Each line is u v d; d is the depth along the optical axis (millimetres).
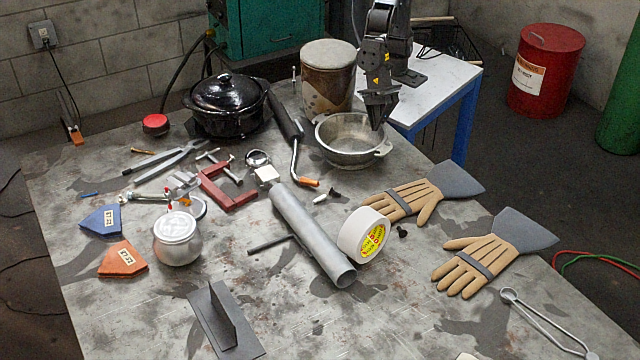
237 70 2781
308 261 1306
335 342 1152
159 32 3151
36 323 2219
